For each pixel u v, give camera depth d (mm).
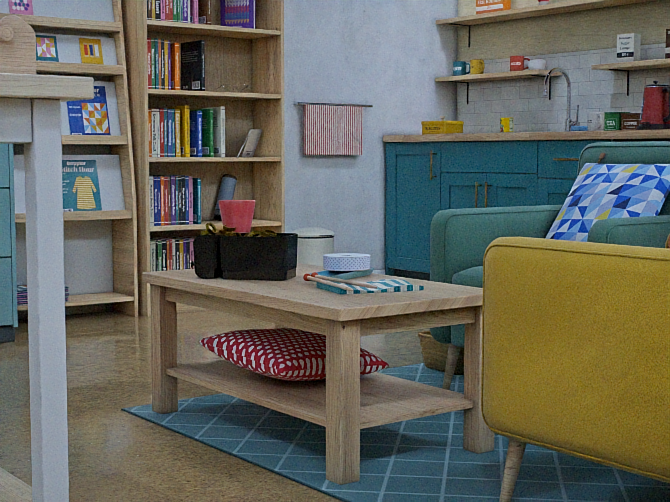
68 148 5379
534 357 2324
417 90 6742
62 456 1549
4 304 4615
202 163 5842
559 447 2300
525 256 2331
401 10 6620
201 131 5563
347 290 2790
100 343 4634
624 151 3851
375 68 6532
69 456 2899
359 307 2601
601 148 3943
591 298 2187
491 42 6675
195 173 5821
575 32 6153
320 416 2734
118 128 5413
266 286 3003
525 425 2350
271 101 5853
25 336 4811
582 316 2210
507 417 2391
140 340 4710
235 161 5964
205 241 3167
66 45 5260
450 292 2876
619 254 2148
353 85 6442
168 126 5470
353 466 2650
